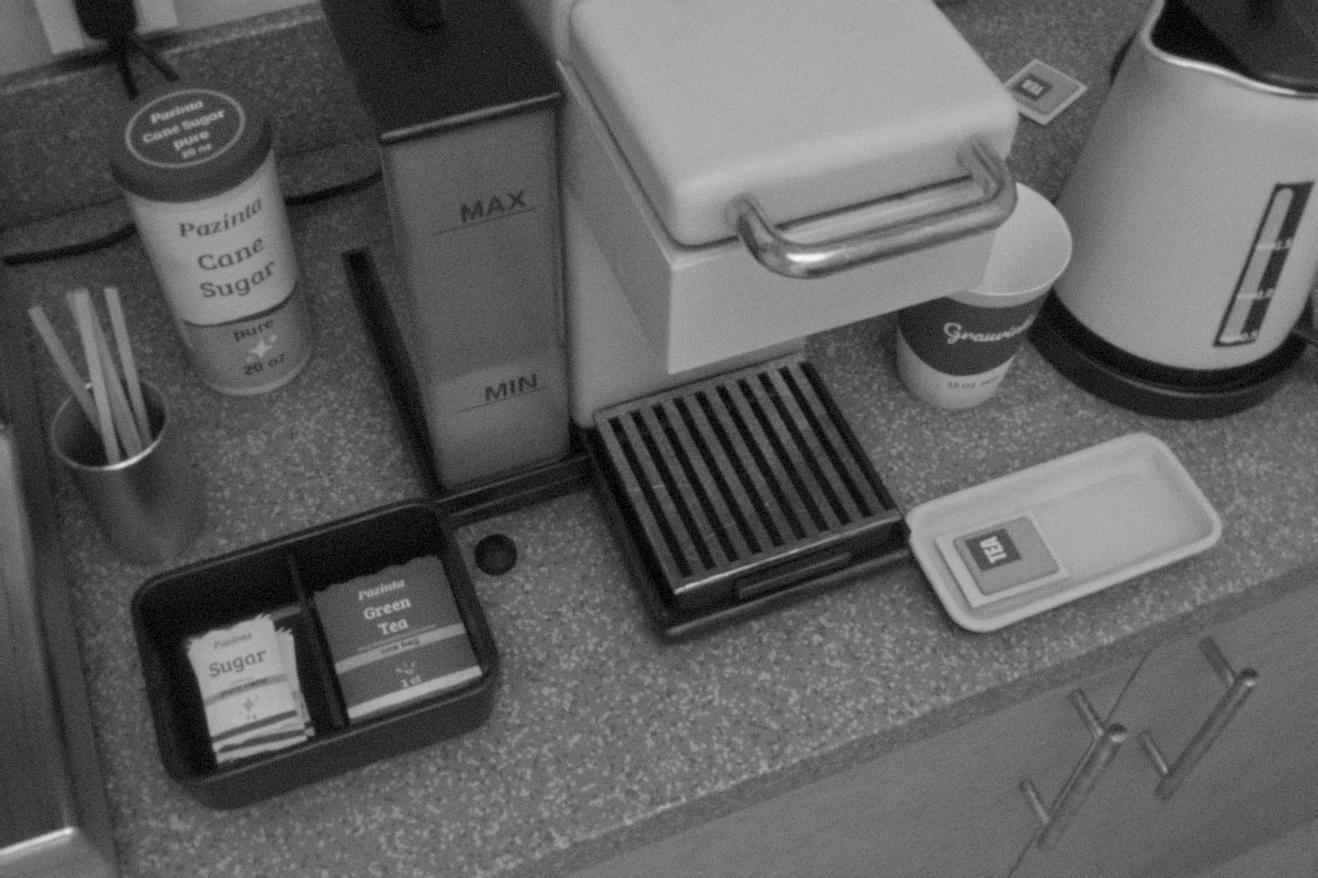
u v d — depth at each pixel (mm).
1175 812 1177
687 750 668
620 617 710
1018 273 778
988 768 867
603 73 503
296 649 690
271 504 744
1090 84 979
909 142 485
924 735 708
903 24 517
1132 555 738
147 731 663
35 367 795
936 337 746
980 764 855
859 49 507
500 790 653
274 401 786
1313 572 758
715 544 683
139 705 671
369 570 710
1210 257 722
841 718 680
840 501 701
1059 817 873
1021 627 714
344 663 664
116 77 812
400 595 686
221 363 763
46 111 810
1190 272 732
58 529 730
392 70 553
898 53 506
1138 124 705
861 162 482
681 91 489
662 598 694
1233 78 653
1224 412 795
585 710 679
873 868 939
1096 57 999
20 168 832
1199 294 740
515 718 675
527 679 688
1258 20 663
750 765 664
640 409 731
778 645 703
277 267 731
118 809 639
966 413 796
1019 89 962
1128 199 730
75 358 800
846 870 918
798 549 683
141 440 705
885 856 928
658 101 485
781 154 472
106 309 823
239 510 741
